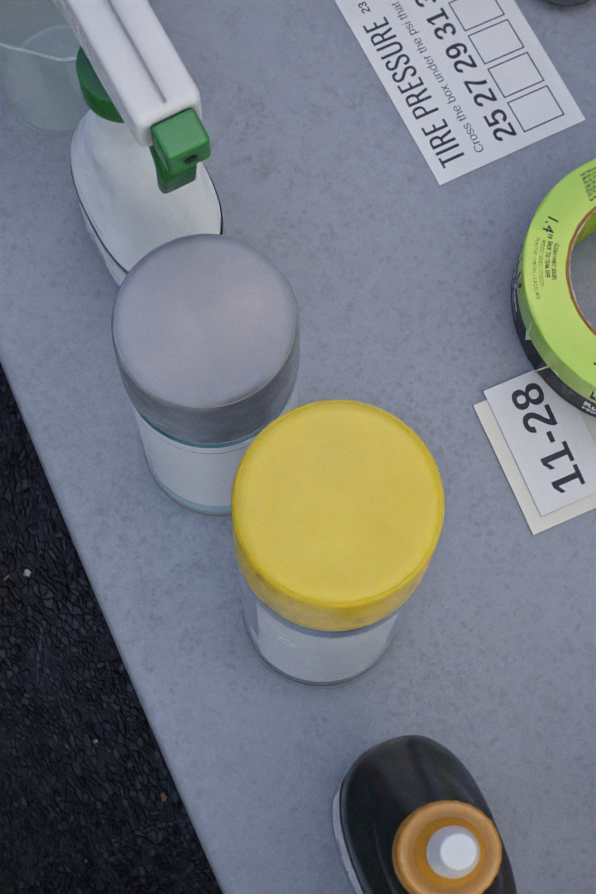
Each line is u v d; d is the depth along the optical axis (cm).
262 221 81.9
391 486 55.4
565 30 84.2
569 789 76.2
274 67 83.6
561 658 77.5
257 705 77.0
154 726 77.1
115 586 78.1
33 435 80.0
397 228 81.9
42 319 80.8
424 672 77.4
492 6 84.4
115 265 77.0
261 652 74.9
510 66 83.7
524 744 76.7
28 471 154.9
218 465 69.8
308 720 76.9
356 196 82.2
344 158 82.6
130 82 59.3
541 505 78.9
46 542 153.6
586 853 75.6
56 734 149.9
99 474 79.2
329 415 55.9
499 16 84.3
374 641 66.0
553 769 76.4
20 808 148.5
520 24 84.2
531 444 79.5
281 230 81.8
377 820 59.6
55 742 149.7
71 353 80.4
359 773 61.9
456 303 81.1
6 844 147.8
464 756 76.6
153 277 62.8
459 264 81.5
